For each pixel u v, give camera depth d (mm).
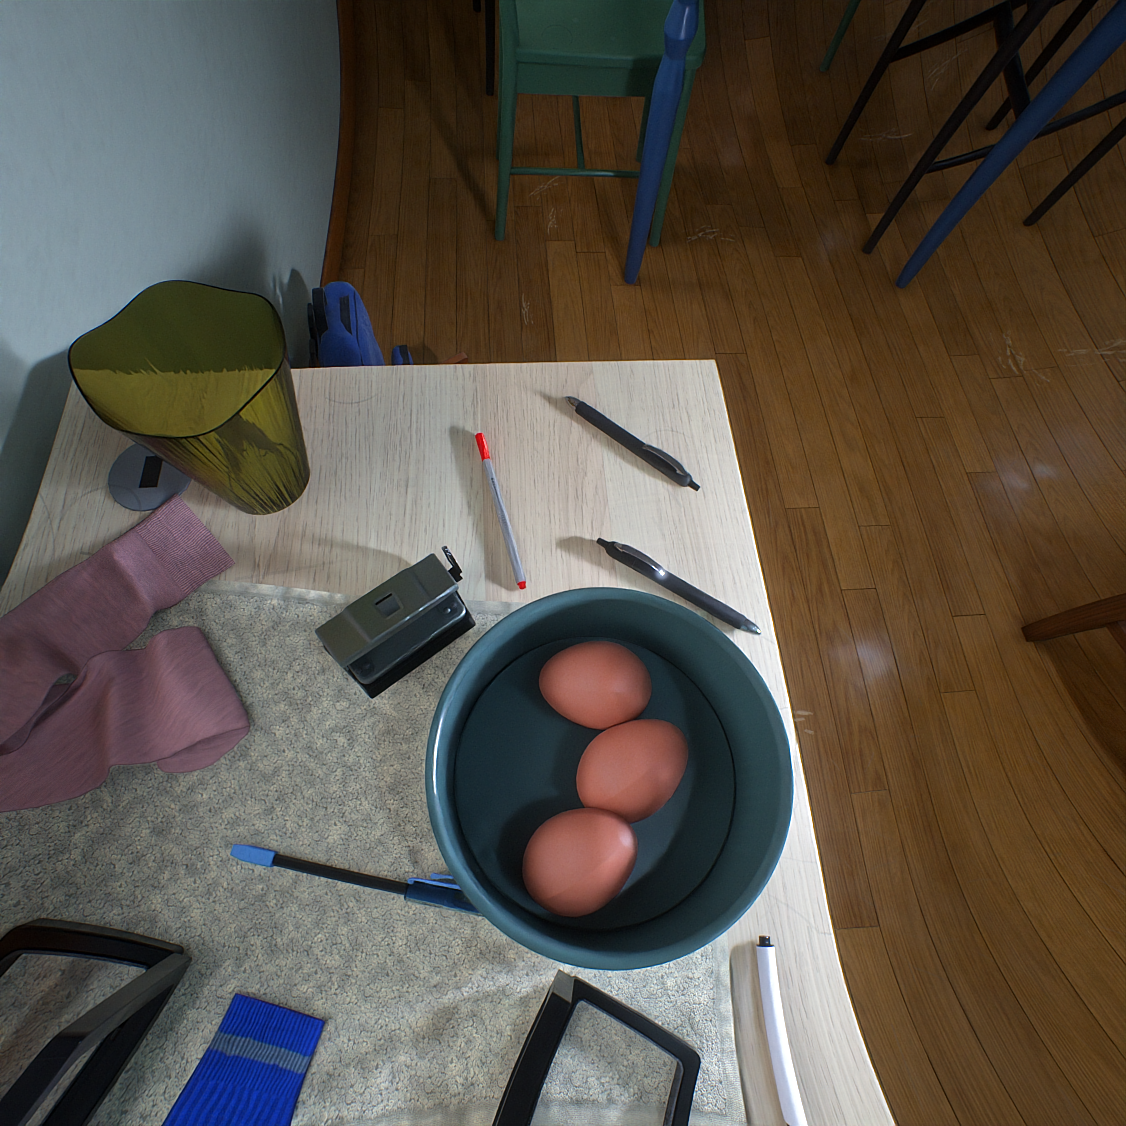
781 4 2150
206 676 435
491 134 1881
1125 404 1548
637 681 391
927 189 1855
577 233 1715
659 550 512
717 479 541
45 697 427
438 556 500
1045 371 1592
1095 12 2032
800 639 1273
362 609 434
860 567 1344
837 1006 390
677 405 571
